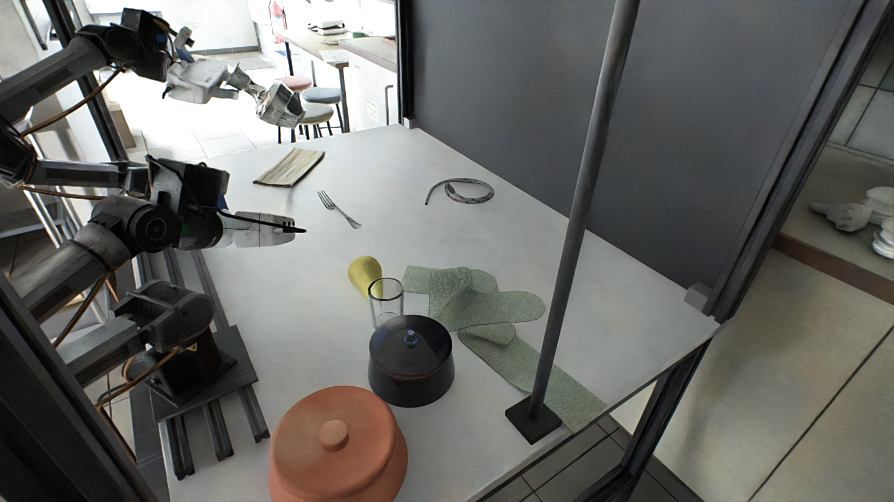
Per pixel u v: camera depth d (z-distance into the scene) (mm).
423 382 649
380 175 1321
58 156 1688
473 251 1016
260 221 635
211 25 5620
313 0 3953
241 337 746
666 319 851
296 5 4338
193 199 578
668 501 1319
